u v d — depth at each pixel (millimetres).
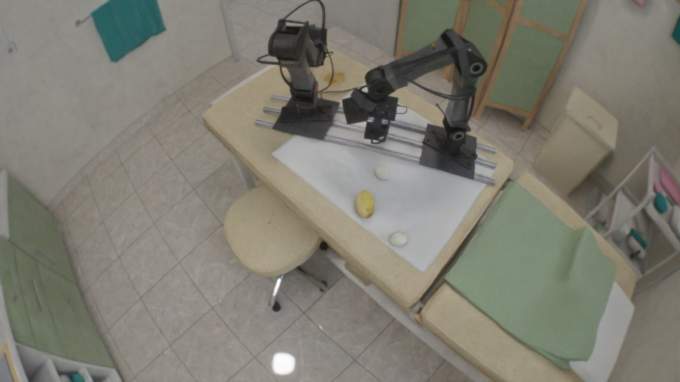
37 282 906
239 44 2622
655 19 742
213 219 1701
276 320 1420
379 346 1352
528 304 755
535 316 733
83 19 1193
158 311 1409
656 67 932
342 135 1099
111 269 1514
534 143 1989
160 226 1673
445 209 946
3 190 898
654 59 916
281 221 1132
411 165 1031
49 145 1463
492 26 1547
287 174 1019
